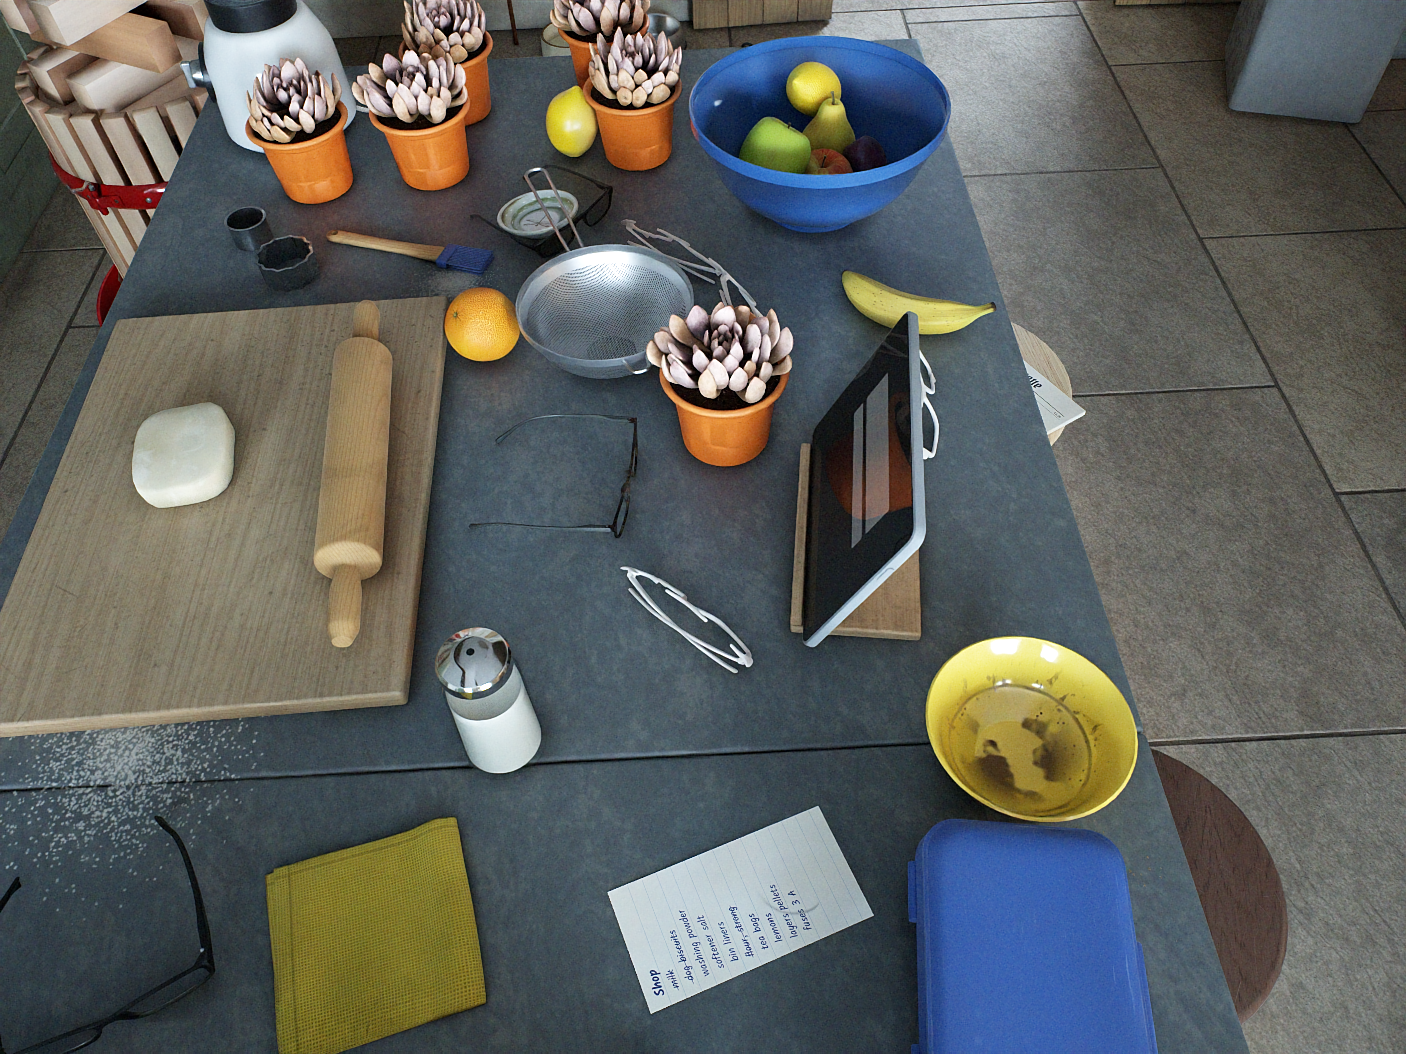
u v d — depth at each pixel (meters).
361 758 0.852
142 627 0.912
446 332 1.097
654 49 1.292
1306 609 1.999
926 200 1.287
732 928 0.761
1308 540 2.098
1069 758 0.820
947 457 1.032
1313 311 2.508
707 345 0.957
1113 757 0.787
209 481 0.982
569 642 0.914
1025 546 0.963
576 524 0.994
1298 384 2.362
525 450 1.053
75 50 1.713
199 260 1.256
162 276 1.239
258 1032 0.728
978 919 0.687
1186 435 2.278
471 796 0.829
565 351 1.121
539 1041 0.719
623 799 0.824
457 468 1.041
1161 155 2.915
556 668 0.898
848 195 1.132
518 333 1.113
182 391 1.090
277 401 1.077
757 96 1.296
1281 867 1.702
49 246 2.806
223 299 1.210
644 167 1.334
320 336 1.136
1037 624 0.911
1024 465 1.022
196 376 1.104
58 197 2.942
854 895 0.773
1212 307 2.527
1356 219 2.717
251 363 1.113
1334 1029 1.554
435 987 0.736
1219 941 1.009
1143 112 3.047
